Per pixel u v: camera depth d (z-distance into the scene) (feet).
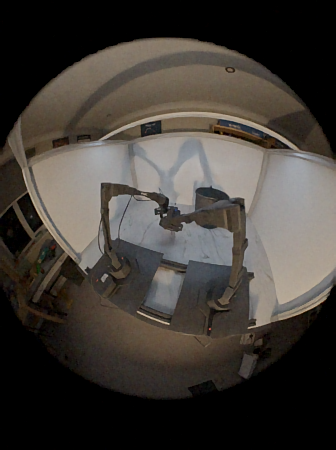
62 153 0.857
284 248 0.891
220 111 2.098
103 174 2.193
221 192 2.439
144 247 2.070
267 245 1.516
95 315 2.034
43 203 0.760
